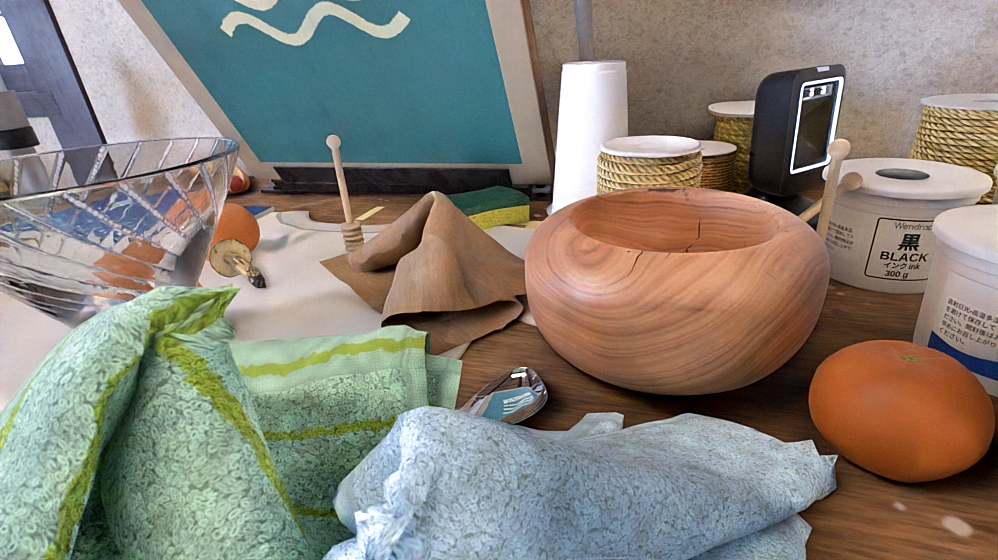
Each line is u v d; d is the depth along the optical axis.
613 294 0.224
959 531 0.195
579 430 0.241
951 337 0.268
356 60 0.518
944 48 0.519
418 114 0.555
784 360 0.240
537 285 0.259
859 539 0.195
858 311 0.342
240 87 0.588
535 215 0.570
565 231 0.265
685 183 0.357
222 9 0.509
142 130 0.906
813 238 0.248
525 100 0.506
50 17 0.853
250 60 0.552
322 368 0.206
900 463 0.199
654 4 0.581
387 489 0.116
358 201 0.673
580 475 0.132
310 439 0.191
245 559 0.126
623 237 0.333
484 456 0.123
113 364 0.127
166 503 0.129
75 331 0.140
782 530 0.170
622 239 0.333
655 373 0.231
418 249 0.356
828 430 0.219
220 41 0.542
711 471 0.168
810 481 0.180
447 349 0.328
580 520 0.130
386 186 0.661
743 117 0.516
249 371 0.212
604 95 0.440
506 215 0.540
